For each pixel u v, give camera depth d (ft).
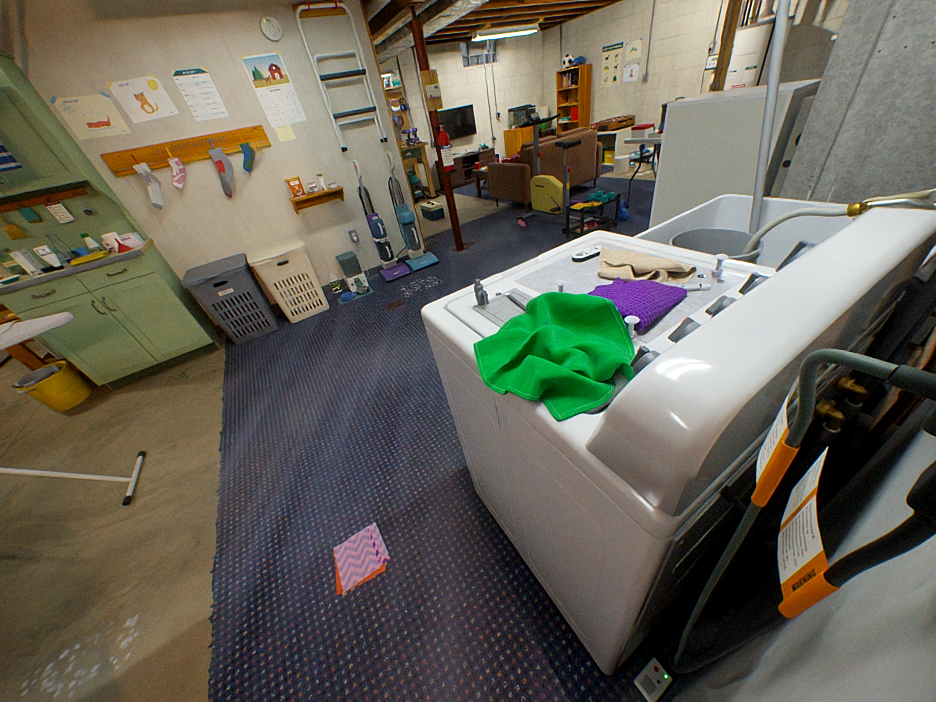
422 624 3.516
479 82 20.641
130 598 4.239
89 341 7.651
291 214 9.661
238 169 8.616
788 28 11.921
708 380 1.019
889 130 3.917
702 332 1.191
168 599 4.153
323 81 8.598
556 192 12.247
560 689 2.974
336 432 5.950
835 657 0.651
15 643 4.037
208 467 5.803
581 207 10.807
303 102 8.719
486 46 20.150
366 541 4.268
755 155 5.693
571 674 3.037
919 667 0.419
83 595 4.369
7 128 6.013
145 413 7.392
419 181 19.955
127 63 6.958
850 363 0.478
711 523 1.780
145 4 6.758
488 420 2.525
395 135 10.185
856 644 0.614
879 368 0.449
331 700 3.162
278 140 8.786
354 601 3.789
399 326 8.586
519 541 3.534
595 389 1.669
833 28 11.860
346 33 8.575
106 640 3.900
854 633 0.654
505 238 12.538
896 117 3.838
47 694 3.577
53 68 6.516
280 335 9.272
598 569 1.955
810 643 0.835
